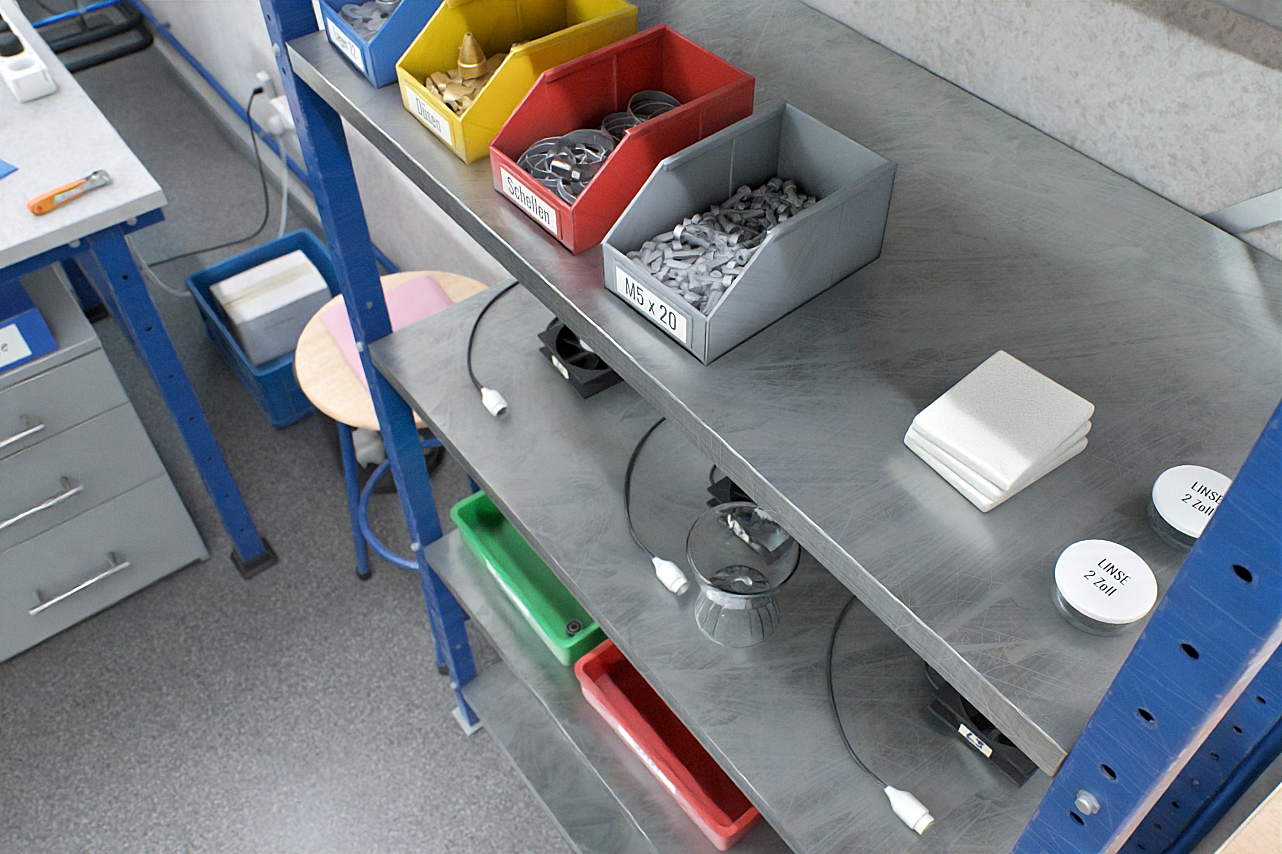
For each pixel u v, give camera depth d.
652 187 0.697
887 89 0.886
